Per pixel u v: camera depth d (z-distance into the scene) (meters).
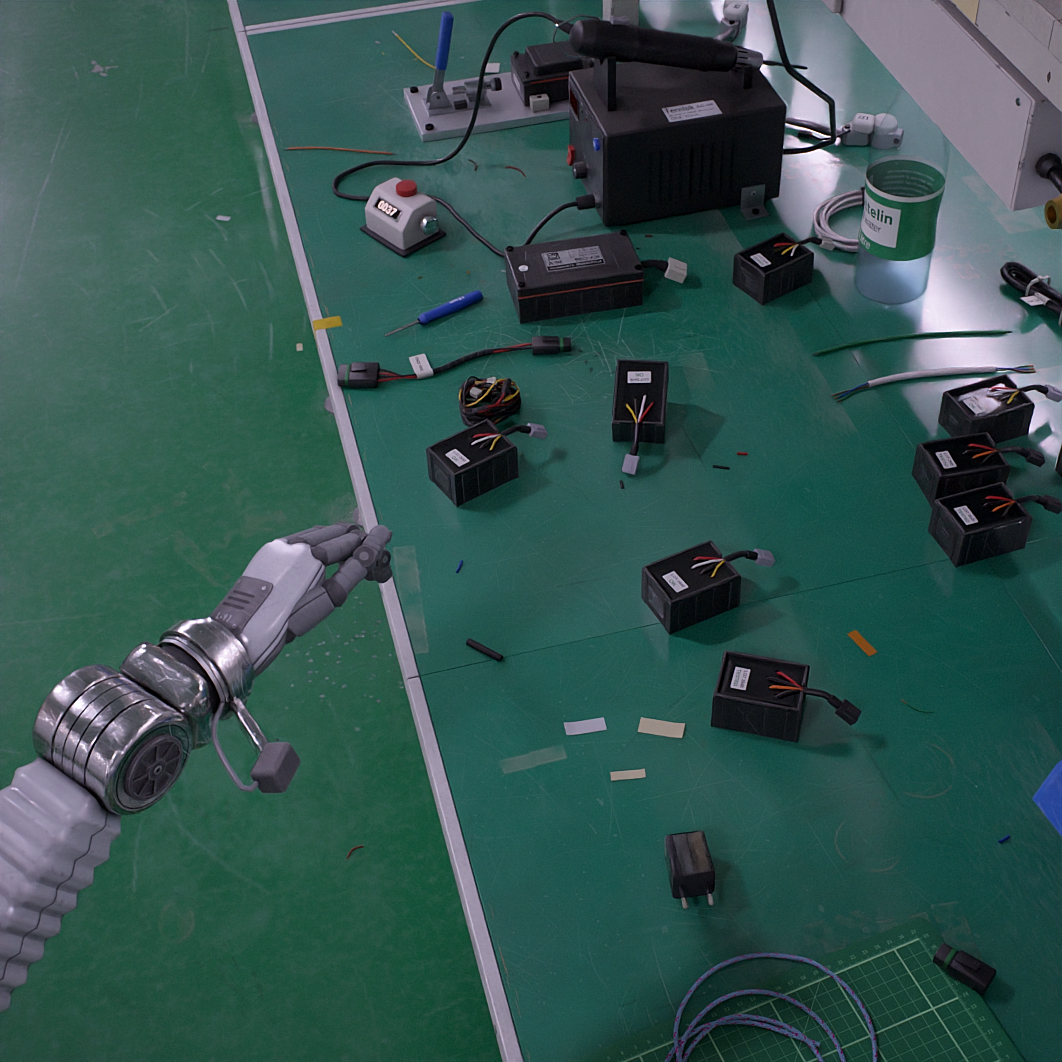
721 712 1.264
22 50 3.854
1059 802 1.154
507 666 1.332
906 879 1.171
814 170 1.877
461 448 1.479
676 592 1.338
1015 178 1.143
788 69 1.432
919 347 1.628
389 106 2.014
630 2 2.109
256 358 2.947
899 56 1.288
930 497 1.451
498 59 2.095
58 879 0.888
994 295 1.689
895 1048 1.072
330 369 1.629
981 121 1.176
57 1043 1.962
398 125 1.980
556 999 1.109
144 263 3.182
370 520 1.465
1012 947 1.128
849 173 1.870
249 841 2.170
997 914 1.147
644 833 1.207
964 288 1.699
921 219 1.606
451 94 2.002
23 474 2.731
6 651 2.436
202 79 3.723
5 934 0.872
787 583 1.392
